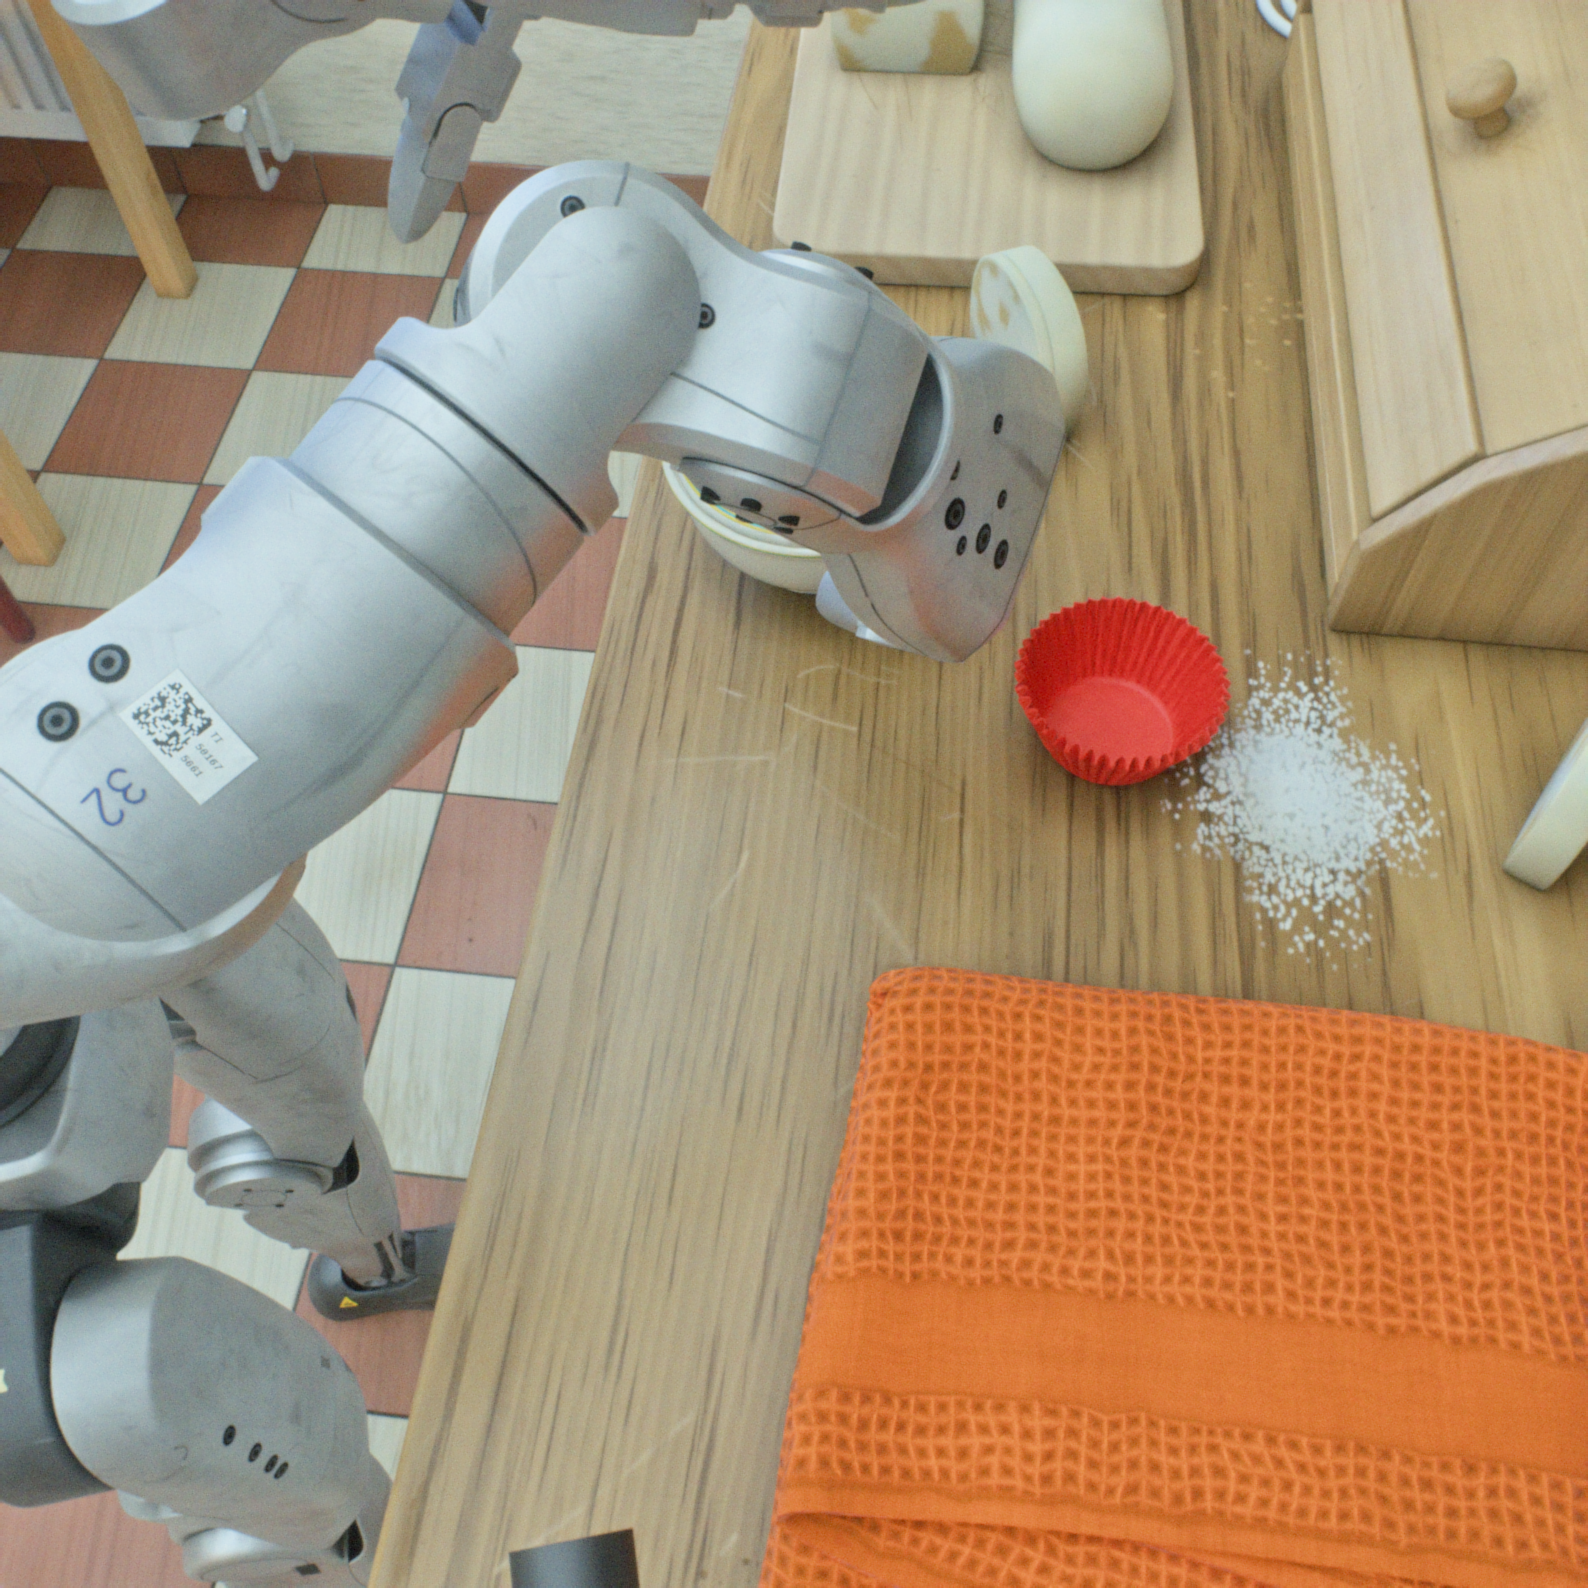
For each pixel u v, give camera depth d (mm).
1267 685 591
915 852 552
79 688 294
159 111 460
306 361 1997
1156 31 714
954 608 417
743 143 785
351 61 1994
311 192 2161
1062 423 440
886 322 330
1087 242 710
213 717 296
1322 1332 437
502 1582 425
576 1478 440
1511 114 621
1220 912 538
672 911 541
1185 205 724
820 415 327
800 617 613
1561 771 534
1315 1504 412
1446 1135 463
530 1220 481
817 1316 436
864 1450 416
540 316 306
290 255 2115
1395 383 590
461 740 1664
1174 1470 417
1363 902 539
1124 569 625
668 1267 472
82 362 2002
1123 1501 413
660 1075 507
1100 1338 435
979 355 398
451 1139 1415
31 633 1738
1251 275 723
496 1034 1472
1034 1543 415
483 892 1558
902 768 573
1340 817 558
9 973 305
